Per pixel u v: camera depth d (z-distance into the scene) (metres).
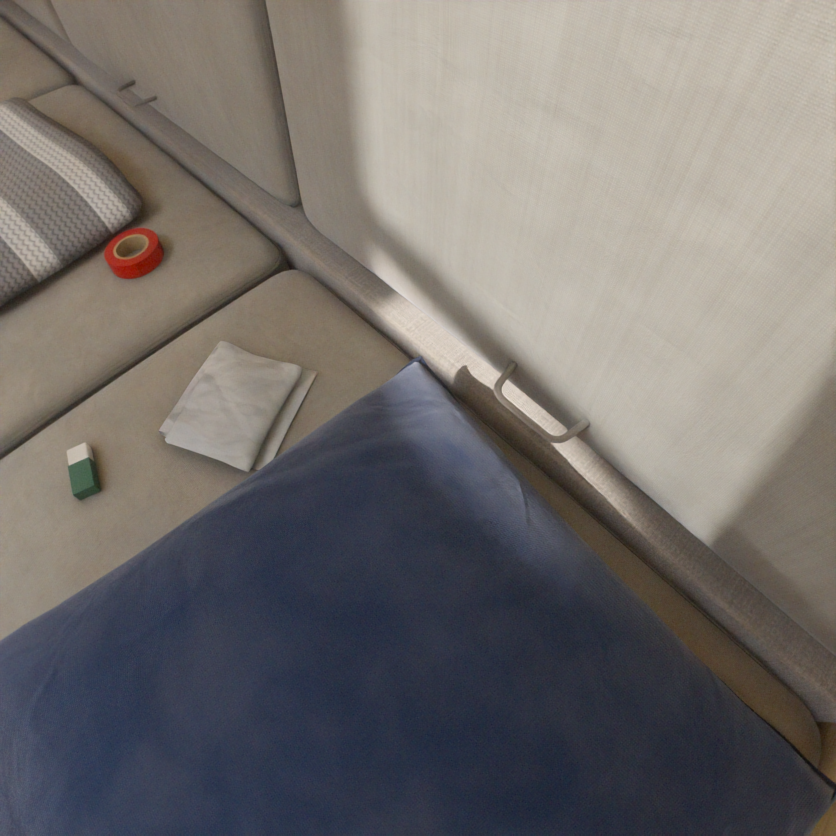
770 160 0.175
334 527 0.284
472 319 0.400
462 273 0.371
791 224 0.182
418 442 0.323
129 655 0.255
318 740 0.225
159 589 0.276
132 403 0.456
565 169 0.249
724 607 0.371
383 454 0.313
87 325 0.504
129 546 0.389
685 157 0.199
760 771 0.243
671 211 0.220
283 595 0.264
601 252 0.265
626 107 0.205
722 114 0.178
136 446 0.432
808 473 0.244
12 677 0.257
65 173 0.550
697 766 0.235
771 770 0.245
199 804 0.214
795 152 0.167
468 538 0.280
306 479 0.310
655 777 0.227
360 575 0.268
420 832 0.206
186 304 0.526
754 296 0.213
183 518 0.402
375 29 0.279
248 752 0.225
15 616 0.357
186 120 0.585
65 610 0.283
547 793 0.216
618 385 0.317
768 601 0.369
